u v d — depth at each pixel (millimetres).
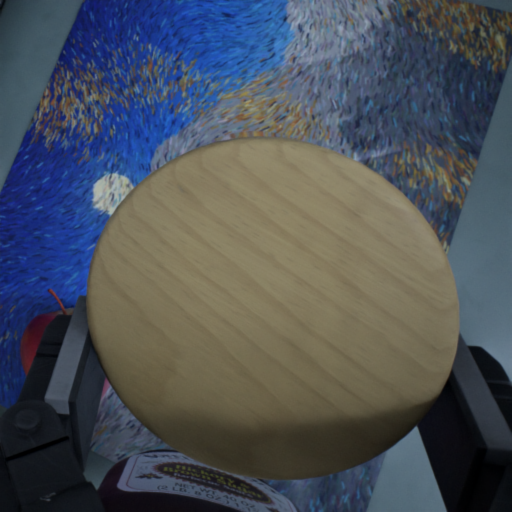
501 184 451
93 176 516
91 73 536
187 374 127
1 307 509
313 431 121
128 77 527
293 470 124
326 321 118
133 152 513
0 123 545
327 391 119
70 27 551
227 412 126
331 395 119
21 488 103
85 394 129
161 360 129
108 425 471
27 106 543
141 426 466
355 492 429
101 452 468
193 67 517
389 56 486
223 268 122
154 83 521
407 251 112
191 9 528
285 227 118
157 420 131
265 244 119
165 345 128
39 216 518
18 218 522
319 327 118
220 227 121
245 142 119
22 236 518
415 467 425
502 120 460
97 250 130
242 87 505
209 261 123
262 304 121
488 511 102
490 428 106
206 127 504
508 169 452
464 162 457
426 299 112
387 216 112
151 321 128
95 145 521
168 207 124
